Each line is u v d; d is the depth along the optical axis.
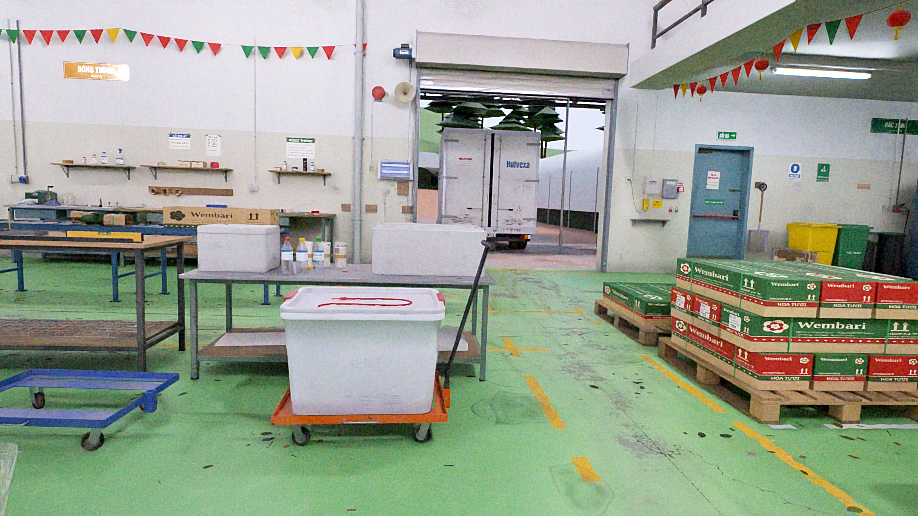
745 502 2.013
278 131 8.072
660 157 8.613
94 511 1.811
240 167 8.082
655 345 4.198
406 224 3.651
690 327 3.556
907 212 9.077
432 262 3.285
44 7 7.621
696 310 3.411
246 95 7.979
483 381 3.248
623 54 7.948
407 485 2.046
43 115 7.772
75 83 7.762
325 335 2.255
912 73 6.630
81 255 8.025
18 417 2.134
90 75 7.764
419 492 2.001
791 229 8.539
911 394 2.892
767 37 5.139
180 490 1.956
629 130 8.523
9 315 4.437
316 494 1.962
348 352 2.282
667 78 6.932
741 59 6.363
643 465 2.271
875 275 3.137
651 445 2.464
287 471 2.117
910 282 2.870
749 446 2.490
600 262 8.717
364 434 2.469
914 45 5.914
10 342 3.035
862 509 1.994
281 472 2.107
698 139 8.634
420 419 2.307
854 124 8.829
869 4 4.802
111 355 3.487
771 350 2.871
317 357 2.270
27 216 7.272
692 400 3.057
